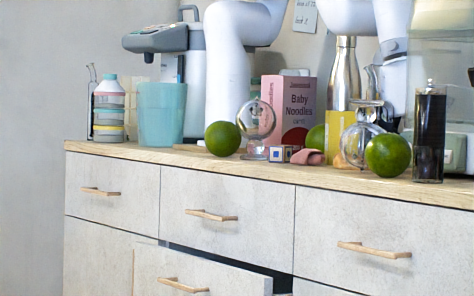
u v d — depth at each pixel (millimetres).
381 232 1987
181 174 2590
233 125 2537
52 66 3484
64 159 3516
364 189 2020
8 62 3425
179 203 2598
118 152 2854
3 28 3413
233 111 2740
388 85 2374
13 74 3434
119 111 3018
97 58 3545
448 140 2090
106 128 3010
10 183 3447
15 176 3453
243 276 2254
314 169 2232
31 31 3451
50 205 3505
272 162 2393
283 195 2243
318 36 3021
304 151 2329
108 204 2913
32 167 3474
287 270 2231
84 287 3036
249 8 2758
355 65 2548
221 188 2442
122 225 2845
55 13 3480
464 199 1806
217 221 2456
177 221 2606
